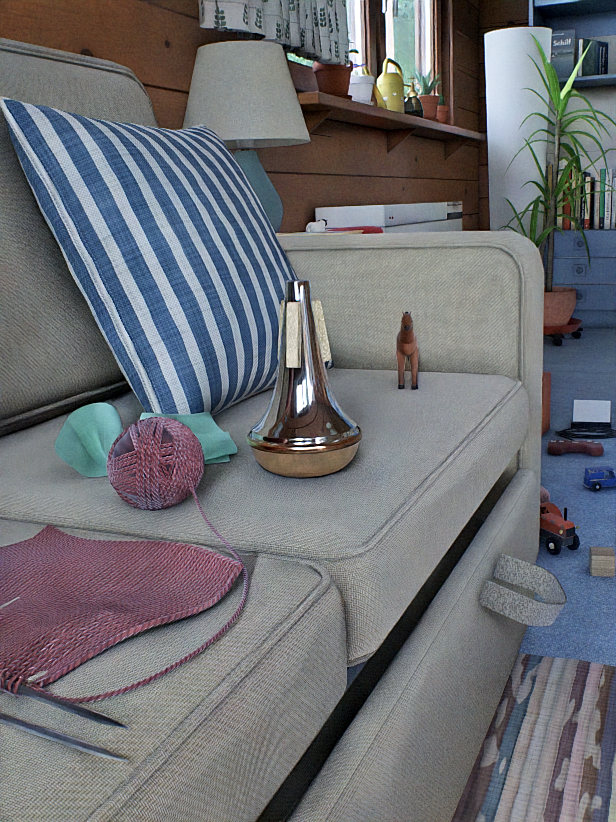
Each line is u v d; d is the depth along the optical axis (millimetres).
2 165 950
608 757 1024
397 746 642
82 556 563
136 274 934
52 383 982
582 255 4299
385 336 1264
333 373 1222
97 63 1200
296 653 500
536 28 3878
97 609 485
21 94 994
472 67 4533
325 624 538
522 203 4065
